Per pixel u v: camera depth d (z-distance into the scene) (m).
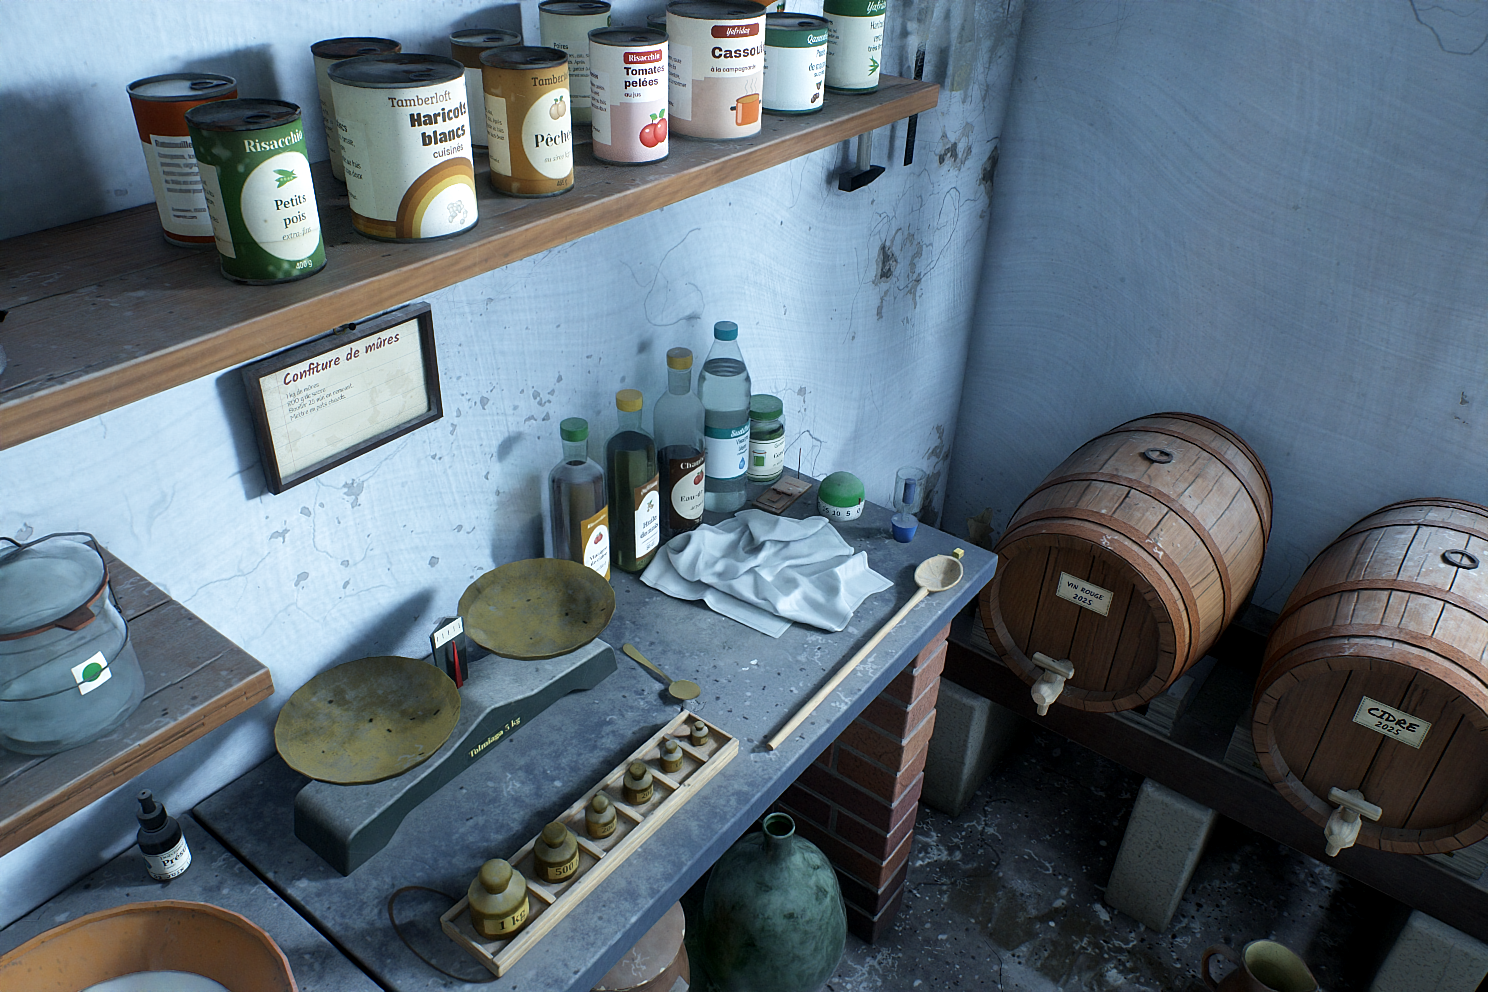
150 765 0.793
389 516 1.258
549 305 1.343
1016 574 1.916
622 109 1.010
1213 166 1.985
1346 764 1.687
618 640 1.422
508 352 1.317
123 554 1.013
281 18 0.956
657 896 1.102
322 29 0.989
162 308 0.742
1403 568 1.692
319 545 1.192
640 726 1.295
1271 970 1.860
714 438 1.599
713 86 1.084
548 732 1.283
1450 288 1.842
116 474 0.981
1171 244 2.087
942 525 2.706
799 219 1.718
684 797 1.193
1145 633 1.807
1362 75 1.791
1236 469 1.968
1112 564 1.757
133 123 0.889
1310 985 1.778
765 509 1.679
